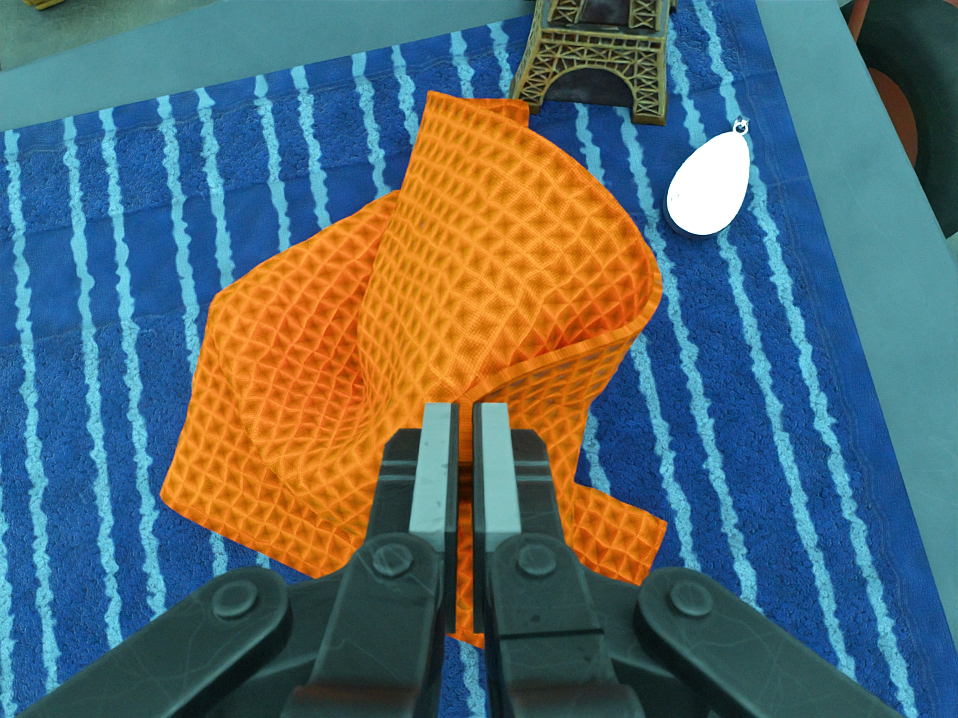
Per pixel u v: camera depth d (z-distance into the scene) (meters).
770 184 0.193
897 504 0.176
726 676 0.063
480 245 0.135
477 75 0.204
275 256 0.181
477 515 0.085
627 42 0.171
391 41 0.213
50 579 0.186
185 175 0.205
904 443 0.182
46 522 0.189
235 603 0.068
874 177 0.195
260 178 0.203
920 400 0.184
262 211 0.201
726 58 0.200
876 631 0.170
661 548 0.177
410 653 0.064
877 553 0.174
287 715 0.053
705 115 0.197
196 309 0.197
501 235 0.133
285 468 0.147
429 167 0.160
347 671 0.062
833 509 0.176
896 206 0.193
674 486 0.180
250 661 0.066
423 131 0.170
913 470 0.181
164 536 0.186
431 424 0.106
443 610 0.081
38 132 0.211
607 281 0.141
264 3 0.218
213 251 0.200
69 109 0.216
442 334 0.134
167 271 0.200
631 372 0.186
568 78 0.191
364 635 0.066
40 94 0.218
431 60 0.206
